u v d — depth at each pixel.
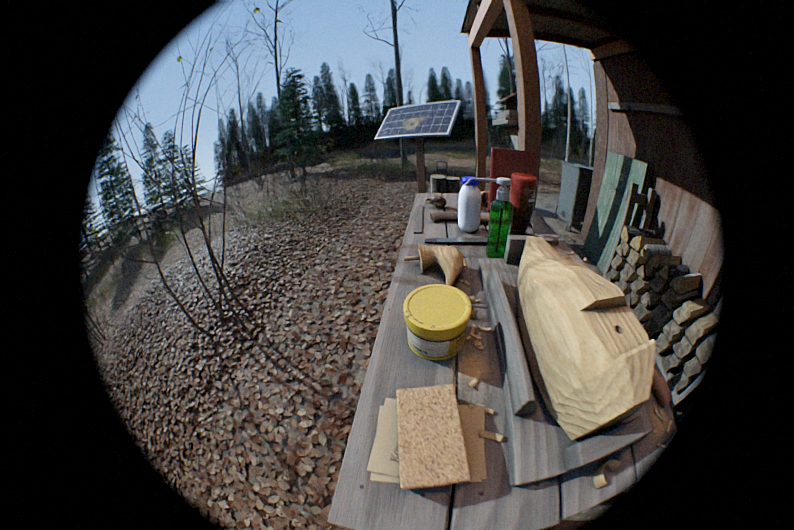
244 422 0.903
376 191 5.413
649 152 0.818
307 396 1.041
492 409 0.199
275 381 1.155
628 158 1.044
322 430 0.847
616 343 0.128
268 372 1.266
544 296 0.225
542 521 0.069
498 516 0.092
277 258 2.670
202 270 2.366
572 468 0.095
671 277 0.620
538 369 0.194
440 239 0.551
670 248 0.774
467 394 0.225
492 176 0.649
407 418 0.181
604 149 1.430
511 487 0.117
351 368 1.190
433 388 0.207
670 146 0.556
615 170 1.258
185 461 0.501
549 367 0.178
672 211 0.712
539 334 0.212
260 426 0.884
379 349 0.295
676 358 0.442
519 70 0.618
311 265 2.624
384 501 0.123
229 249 2.756
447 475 0.126
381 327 0.331
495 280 0.311
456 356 0.285
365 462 0.162
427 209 0.773
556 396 0.156
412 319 0.253
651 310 0.784
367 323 1.442
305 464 0.669
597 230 1.644
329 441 0.801
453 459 0.139
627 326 0.138
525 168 0.607
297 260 2.679
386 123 2.404
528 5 0.580
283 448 0.764
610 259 1.265
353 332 1.440
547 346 0.191
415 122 2.154
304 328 1.565
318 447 0.773
